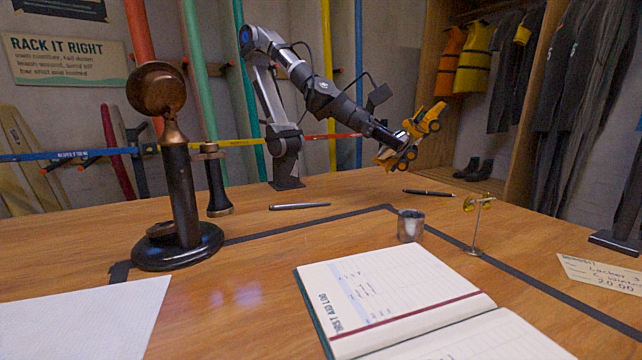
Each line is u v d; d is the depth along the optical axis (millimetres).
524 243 457
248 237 473
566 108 1377
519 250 436
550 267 392
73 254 419
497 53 2188
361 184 773
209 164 413
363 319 285
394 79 2774
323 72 1739
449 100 2418
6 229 498
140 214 565
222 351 259
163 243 406
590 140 1603
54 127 1633
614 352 260
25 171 1346
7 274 371
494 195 1821
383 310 297
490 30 1954
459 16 2078
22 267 386
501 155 2269
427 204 627
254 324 290
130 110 1789
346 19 1797
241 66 1500
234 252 427
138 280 359
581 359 252
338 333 267
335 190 721
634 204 423
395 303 307
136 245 411
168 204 620
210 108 1466
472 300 313
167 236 413
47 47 1518
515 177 1699
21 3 1437
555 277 370
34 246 441
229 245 447
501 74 1767
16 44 1460
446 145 2570
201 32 1861
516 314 289
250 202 634
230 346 264
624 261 407
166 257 380
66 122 1653
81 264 394
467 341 256
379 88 549
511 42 1734
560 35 1341
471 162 2261
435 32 2124
